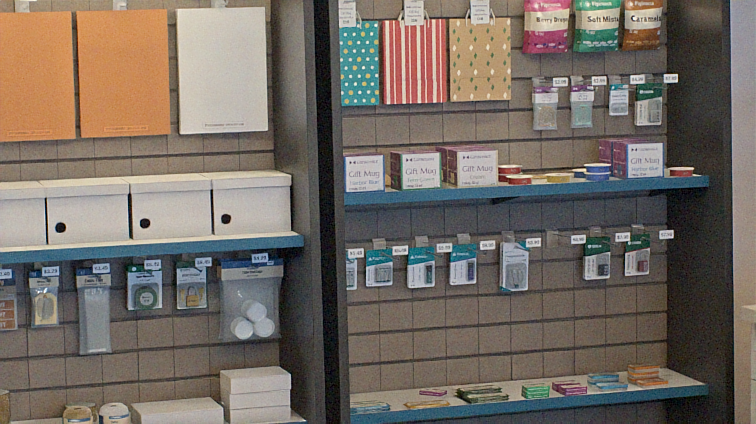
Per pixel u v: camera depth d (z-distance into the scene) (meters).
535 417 6.254
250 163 5.883
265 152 5.907
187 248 5.512
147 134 5.735
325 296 5.705
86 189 5.524
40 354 5.755
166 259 5.838
